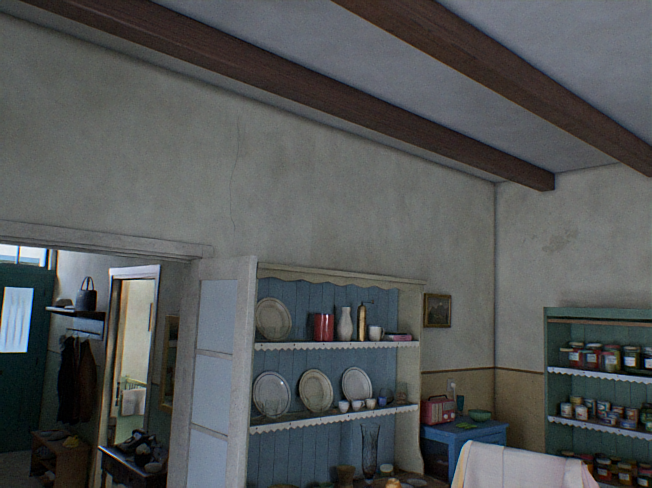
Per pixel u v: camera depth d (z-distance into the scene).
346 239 3.266
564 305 3.909
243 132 2.816
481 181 4.321
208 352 2.359
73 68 2.262
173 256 2.507
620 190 3.710
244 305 2.191
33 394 6.457
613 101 2.699
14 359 6.348
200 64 2.188
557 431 3.596
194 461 2.353
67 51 2.251
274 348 2.604
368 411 3.003
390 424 3.379
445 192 3.982
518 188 4.296
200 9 2.020
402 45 2.226
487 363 4.203
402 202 3.643
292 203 3.004
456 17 1.967
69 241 2.195
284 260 2.939
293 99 2.513
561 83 2.519
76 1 1.790
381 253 3.468
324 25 2.095
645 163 3.271
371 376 3.294
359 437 3.192
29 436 6.399
